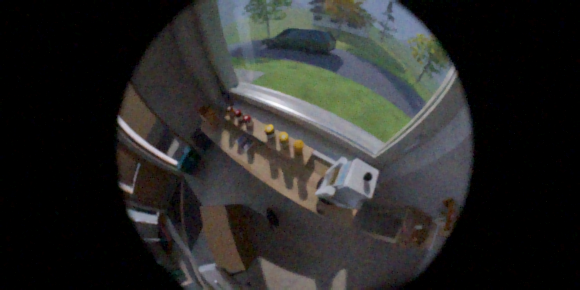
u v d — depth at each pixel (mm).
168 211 1001
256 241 1088
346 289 572
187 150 1283
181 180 1362
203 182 1408
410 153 444
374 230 1098
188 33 257
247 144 845
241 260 643
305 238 1134
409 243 398
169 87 674
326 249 1042
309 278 799
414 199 505
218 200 1308
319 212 641
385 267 654
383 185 660
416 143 323
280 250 1045
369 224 1158
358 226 1166
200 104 1345
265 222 1226
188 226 995
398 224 1057
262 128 838
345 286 622
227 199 1330
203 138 1476
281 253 1022
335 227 1190
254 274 798
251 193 1395
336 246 1053
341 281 704
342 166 469
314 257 990
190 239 878
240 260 637
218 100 1098
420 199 447
